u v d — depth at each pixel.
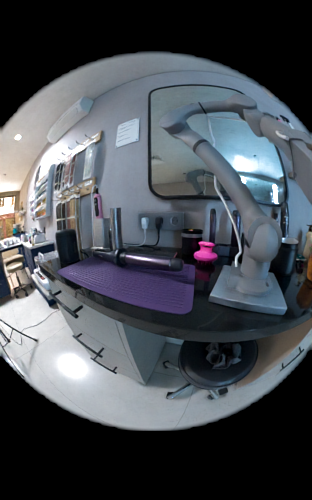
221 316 0.140
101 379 0.335
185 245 0.442
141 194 0.597
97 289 0.219
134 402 0.189
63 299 0.307
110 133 0.583
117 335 0.224
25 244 0.871
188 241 0.430
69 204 0.772
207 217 0.507
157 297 0.203
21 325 0.426
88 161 0.638
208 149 0.181
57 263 0.344
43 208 1.080
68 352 0.471
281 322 0.074
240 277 0.174
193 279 0.261
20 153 0.719
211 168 0.197
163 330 0.142
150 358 0.395
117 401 0.175
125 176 0.608
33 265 0.818
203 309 0.164
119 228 0.533
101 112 0.563
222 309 0.155
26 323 0.501
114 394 0.232
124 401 0.186
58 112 0.474
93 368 0.411
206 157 0.191
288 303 0.099
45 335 0.518
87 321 0.268
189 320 0.145
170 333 0.139
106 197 0.679
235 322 0.120
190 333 0.128
